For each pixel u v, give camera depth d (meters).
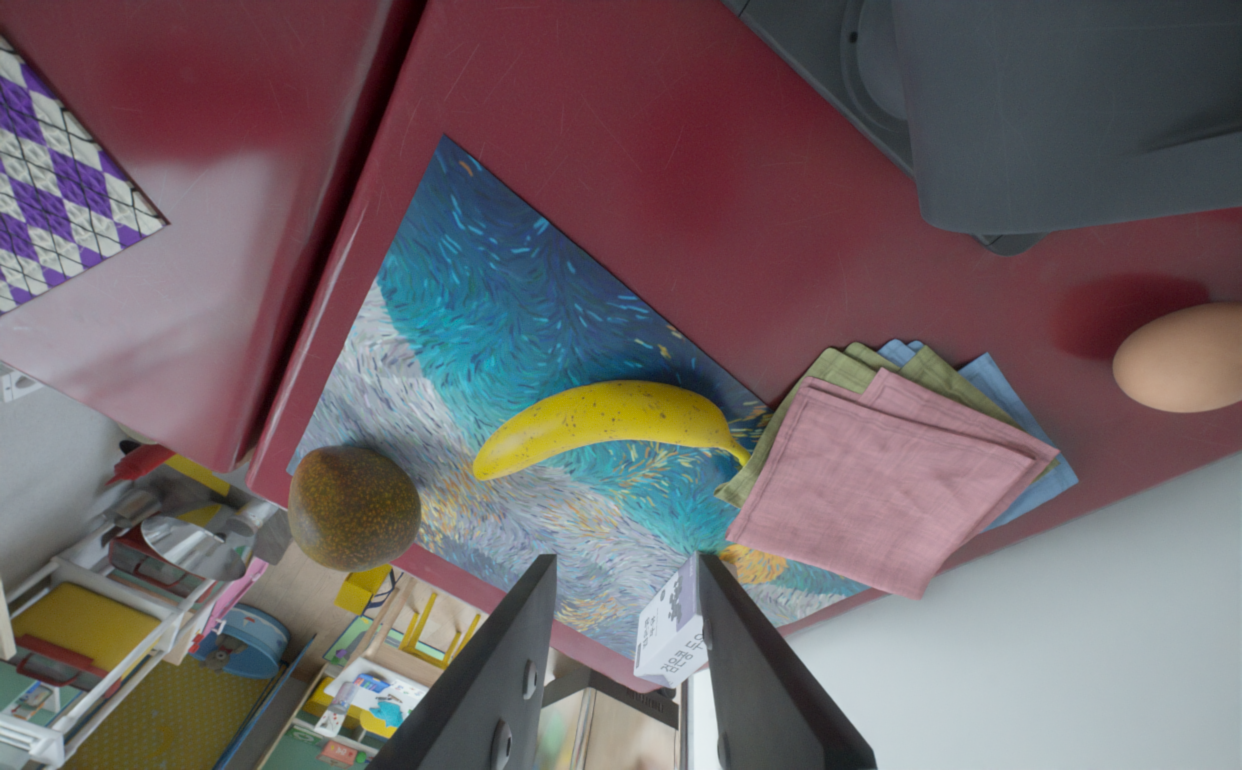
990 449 0.237
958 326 0.220
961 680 0.356
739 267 0.217
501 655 0.063
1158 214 0.065
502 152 0.202
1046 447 0.232
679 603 0.323
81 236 0.252
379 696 1.859
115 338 0.295
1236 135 0.057
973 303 0.213
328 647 2.828
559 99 0.188
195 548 1.317
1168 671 0.277
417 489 0.340
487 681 0.057
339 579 2.338
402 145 0.206
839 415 0.242
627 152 0.196
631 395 0.236
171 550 1.279
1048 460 0.235
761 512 0.277
